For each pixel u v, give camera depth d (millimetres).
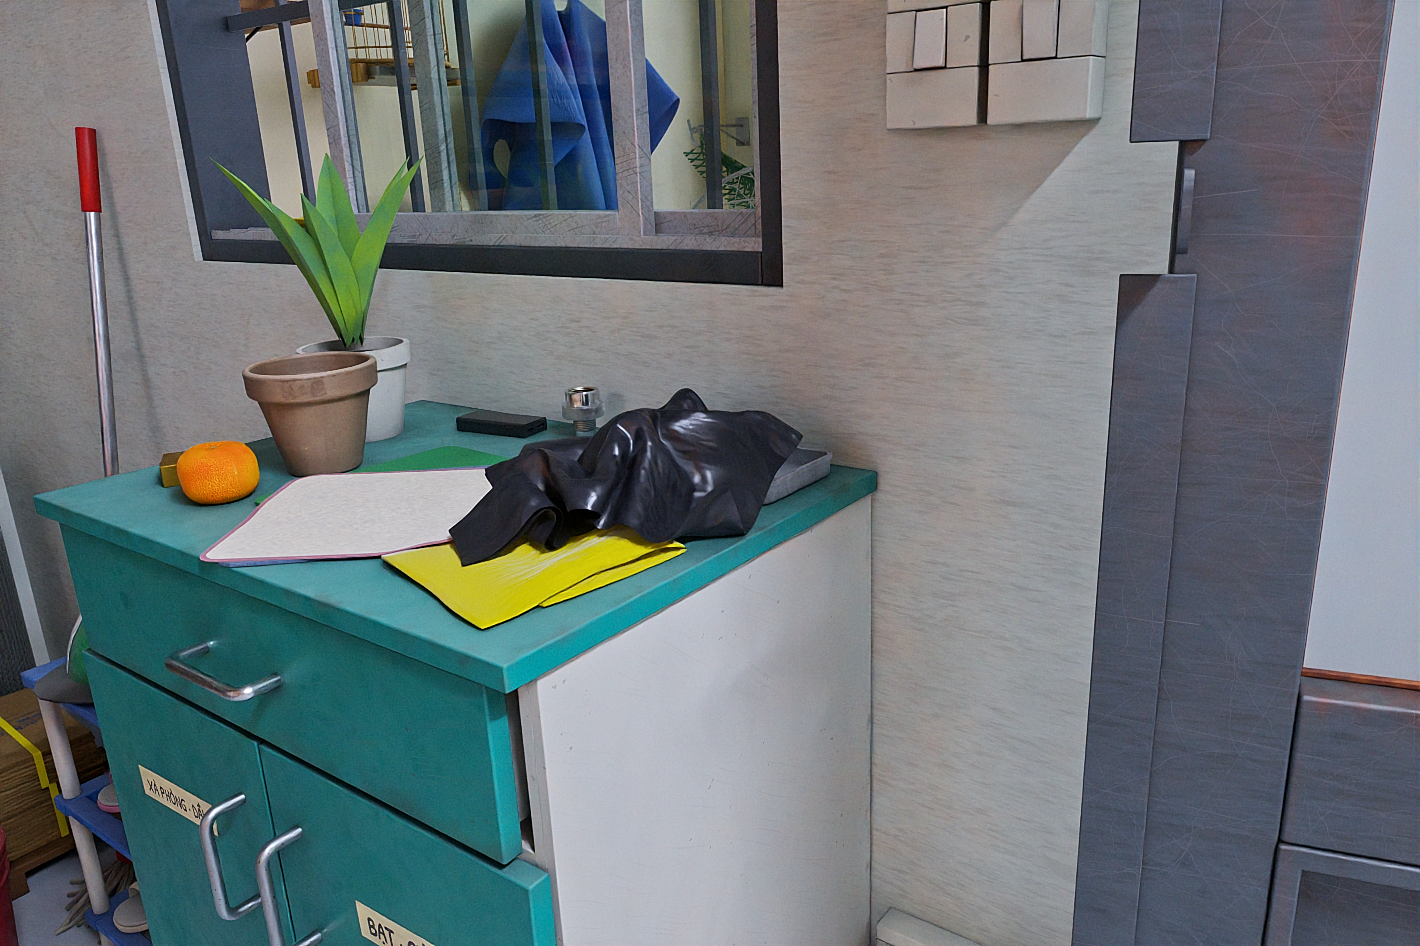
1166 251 718
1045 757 878
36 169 1711
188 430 1634
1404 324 492
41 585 2205
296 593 688
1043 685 861
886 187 829
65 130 1617
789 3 837
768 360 941
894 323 856
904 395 868
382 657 656
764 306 928
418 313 1220
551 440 865
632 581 681
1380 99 466
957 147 786
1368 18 441
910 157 811
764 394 953
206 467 856
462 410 1182
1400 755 522
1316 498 502
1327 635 545
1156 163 707
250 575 720
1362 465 516
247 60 1476
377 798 708
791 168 875
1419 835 530
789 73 854
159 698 888
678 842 745
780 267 919
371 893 749
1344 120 454
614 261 1032
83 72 1537
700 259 969
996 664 882
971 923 970
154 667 877
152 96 1442
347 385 913
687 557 718
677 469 745
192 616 806
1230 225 482
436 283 1186
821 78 838
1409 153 472
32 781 1799
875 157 828
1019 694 877
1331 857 548
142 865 1023
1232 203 479
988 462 838
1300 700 533
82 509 879
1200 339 500
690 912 771
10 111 1712
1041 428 805
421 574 692
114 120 1520
